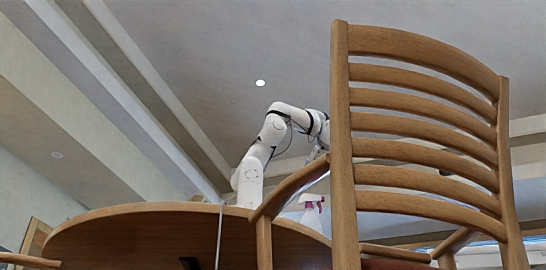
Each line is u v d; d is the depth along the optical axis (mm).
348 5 4800
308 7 4829
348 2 4771
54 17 4008
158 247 1420
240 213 1258
